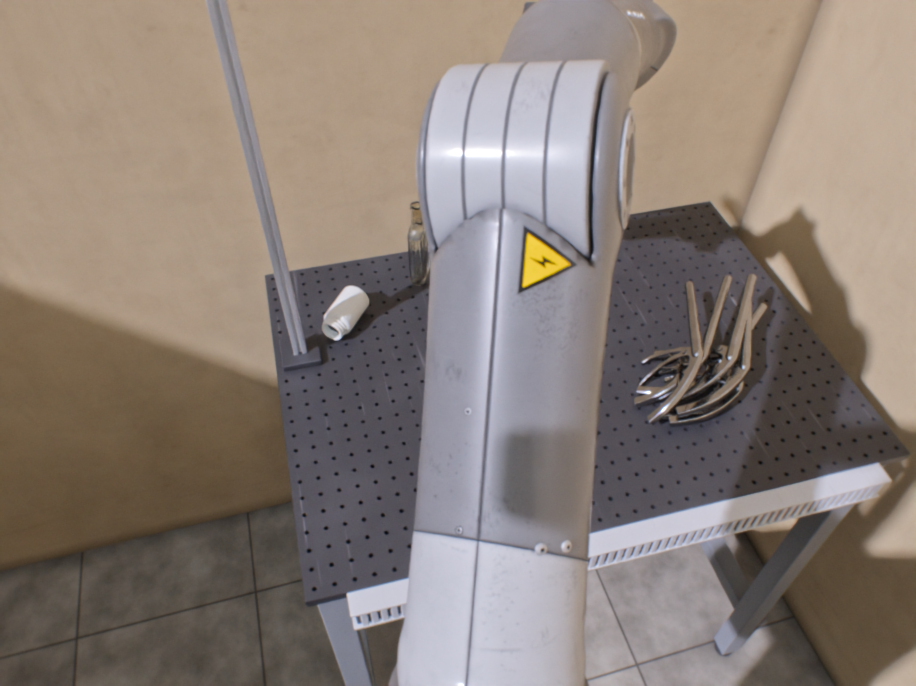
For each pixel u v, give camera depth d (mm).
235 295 1356
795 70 1337
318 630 1682
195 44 1015
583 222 333
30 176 1086
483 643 346
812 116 1323
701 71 1281
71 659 1636
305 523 959
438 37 1104
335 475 1016
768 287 1262
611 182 334
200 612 1708
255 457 1726
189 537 1834
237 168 1170
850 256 1302
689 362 1044
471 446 347
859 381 1344
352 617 921
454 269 351
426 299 1238
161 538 1832
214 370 1481
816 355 1159
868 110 1197
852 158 1251
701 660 1642
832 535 1512
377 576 911
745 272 1287
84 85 1013
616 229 354
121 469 1624
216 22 752
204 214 1214
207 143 1125
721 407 1051
